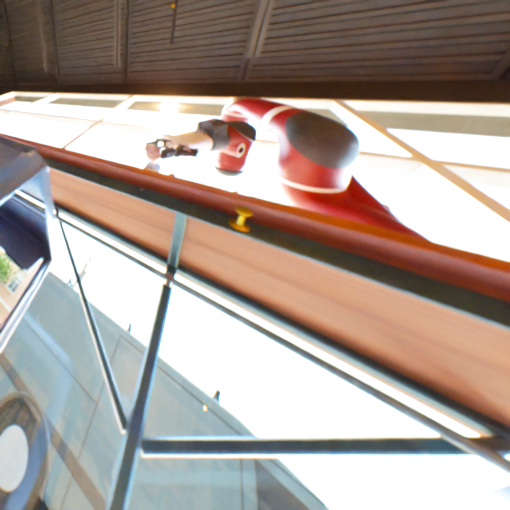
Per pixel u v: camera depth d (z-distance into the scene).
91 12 3.473
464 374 0.308
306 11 2.054
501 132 1.307
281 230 0.390
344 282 0.359
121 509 0.279
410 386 0.338
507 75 1.530
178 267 0.559
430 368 0.329
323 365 0.355
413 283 0.290
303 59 2.181
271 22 2.229
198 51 2.733
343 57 2.014
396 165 0.960
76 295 3.844
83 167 0.684
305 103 1.770
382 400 0.317
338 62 2.024
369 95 1.639
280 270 0.417
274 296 0.443
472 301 0.265
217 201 0.446
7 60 5.405
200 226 0.493
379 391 0.322
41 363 3.064
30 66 4.875
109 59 3.559
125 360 2.971
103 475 2.200
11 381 2.936
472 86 1.528
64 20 3.840
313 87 2.002
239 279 0.480
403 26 1.742
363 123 1.293
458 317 0.292
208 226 0.480
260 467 2.121
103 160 0.635
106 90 3.237
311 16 2.046
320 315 0.401
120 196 0.625
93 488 2.136
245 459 2.173
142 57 3.214
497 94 1.363
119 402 0.365
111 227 0.705
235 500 1.992
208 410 2.484
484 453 0.269
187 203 0.483
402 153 1.004
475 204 0.711
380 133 1.157
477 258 0.271
